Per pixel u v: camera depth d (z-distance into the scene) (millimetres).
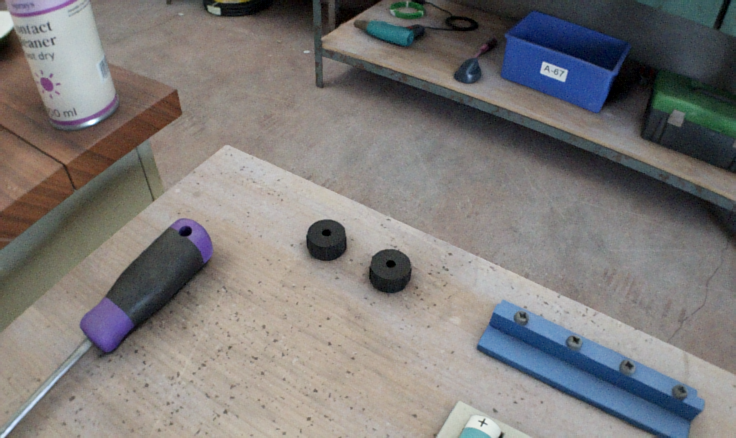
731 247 1593
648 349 317
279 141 1885
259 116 1989
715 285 1479
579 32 1850
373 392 296
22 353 300
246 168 426
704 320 1390
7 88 441
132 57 2321
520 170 1815
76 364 298
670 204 1726
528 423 284
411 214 1650
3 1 2917
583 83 1689
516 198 1716
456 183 1756
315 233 359
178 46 2390
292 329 323
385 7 2250
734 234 1636
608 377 292
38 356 299
